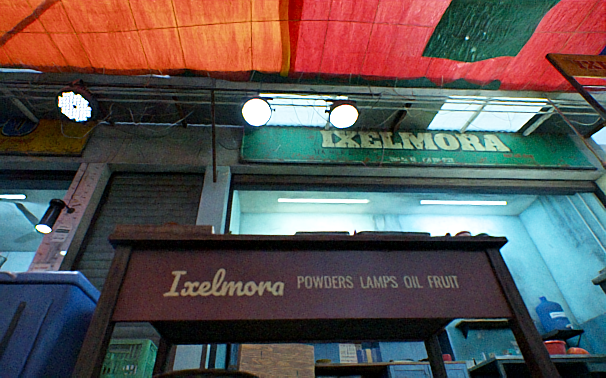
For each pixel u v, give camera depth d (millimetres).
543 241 4397
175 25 2579
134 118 3582
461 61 2791
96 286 2662
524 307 1151
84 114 2607
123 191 3269
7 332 1033
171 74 2904
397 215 4714
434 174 3544
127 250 1199
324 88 3047
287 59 2814
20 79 2899
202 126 3694
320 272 1206
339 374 3384
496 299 1180
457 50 2725
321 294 1154
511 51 2765
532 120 3717
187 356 2226
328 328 1609
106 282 1120
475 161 3548
